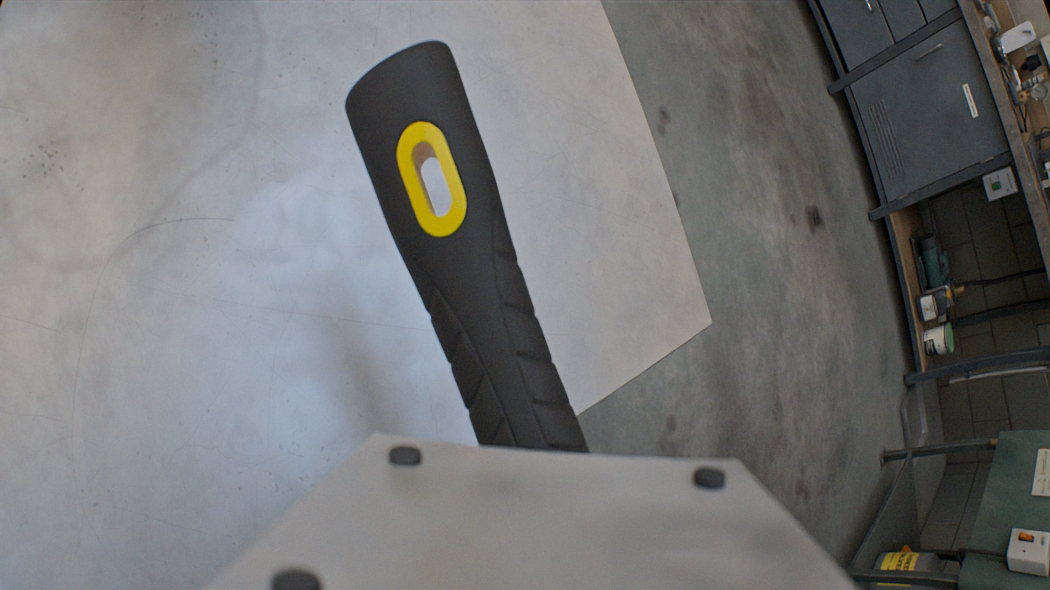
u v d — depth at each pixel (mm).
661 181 361
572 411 157
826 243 1913
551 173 322
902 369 2142
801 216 1852
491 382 147
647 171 357
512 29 329
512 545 64
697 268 1539
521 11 335
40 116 188
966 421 2238
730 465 95
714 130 1691
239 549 212
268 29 259
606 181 340
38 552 162
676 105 1627
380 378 258
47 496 168
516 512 73
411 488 78
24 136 184
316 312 250
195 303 223
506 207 305
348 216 265
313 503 68
